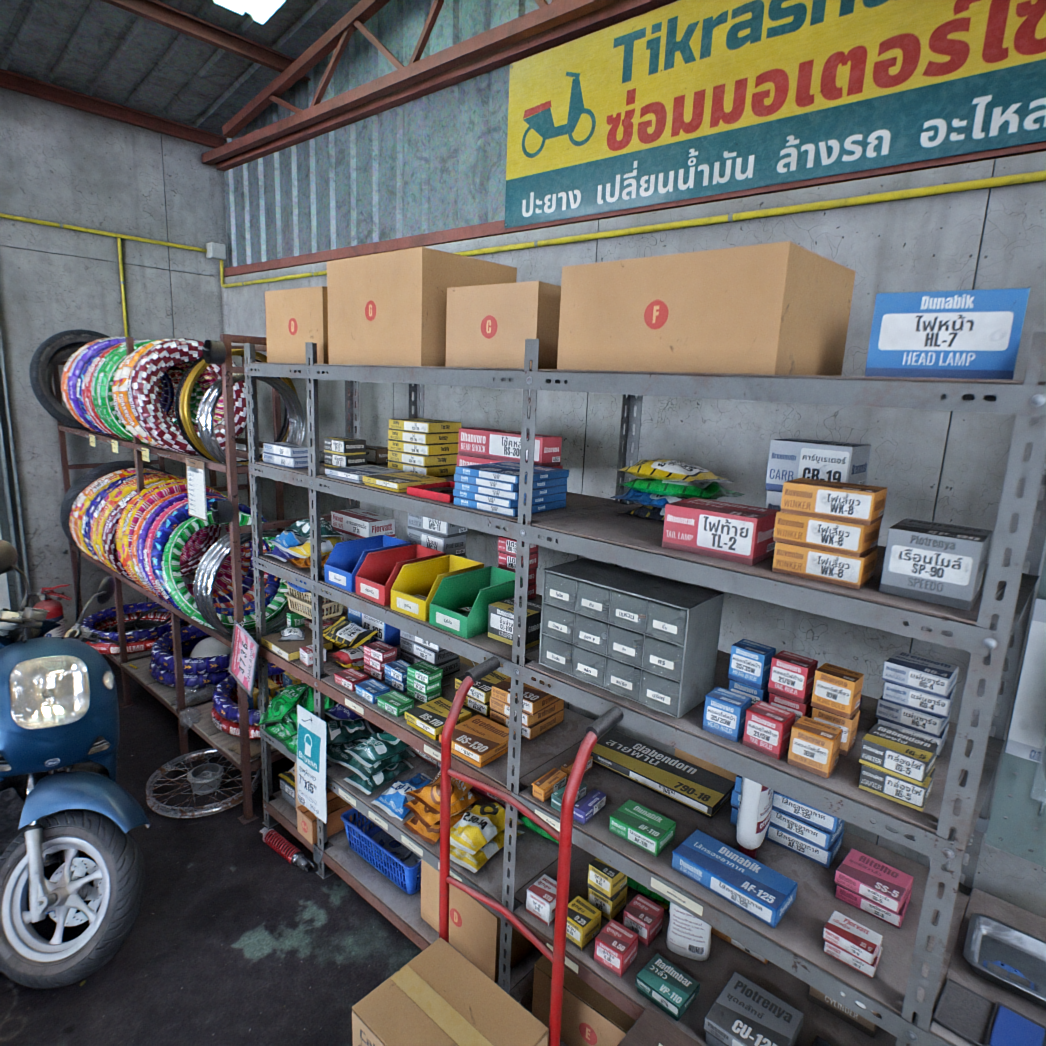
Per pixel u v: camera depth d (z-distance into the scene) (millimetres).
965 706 1005
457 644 1767
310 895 2352
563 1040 1746
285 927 2212
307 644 2467
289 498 4151
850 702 1244
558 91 2471
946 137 1712
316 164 3616
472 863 1898
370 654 2296
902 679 1295
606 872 1729
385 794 2192
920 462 1847
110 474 3388
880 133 1807
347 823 2367
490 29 2541
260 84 3706
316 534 2170
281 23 3228
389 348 1847
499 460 2007
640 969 1599
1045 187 1600
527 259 2670
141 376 2691
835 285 1294
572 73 2422
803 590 1142
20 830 2147
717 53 2069
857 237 1880
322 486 2105
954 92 1689
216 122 4051
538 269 2640
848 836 1574
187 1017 1891
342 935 2190
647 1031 1379
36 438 3776
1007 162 1641
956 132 1697
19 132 3497
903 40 1747
